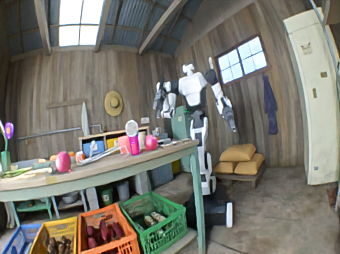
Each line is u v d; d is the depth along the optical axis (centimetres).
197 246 91.7
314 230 33.0
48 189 34.8
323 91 56.9
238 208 122.3
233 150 194.1
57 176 37.2
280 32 130.6
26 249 40.9
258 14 156.2
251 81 200.3
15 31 94.5
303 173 106.0
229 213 97.3
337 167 38.4
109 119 252.0
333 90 42.6
